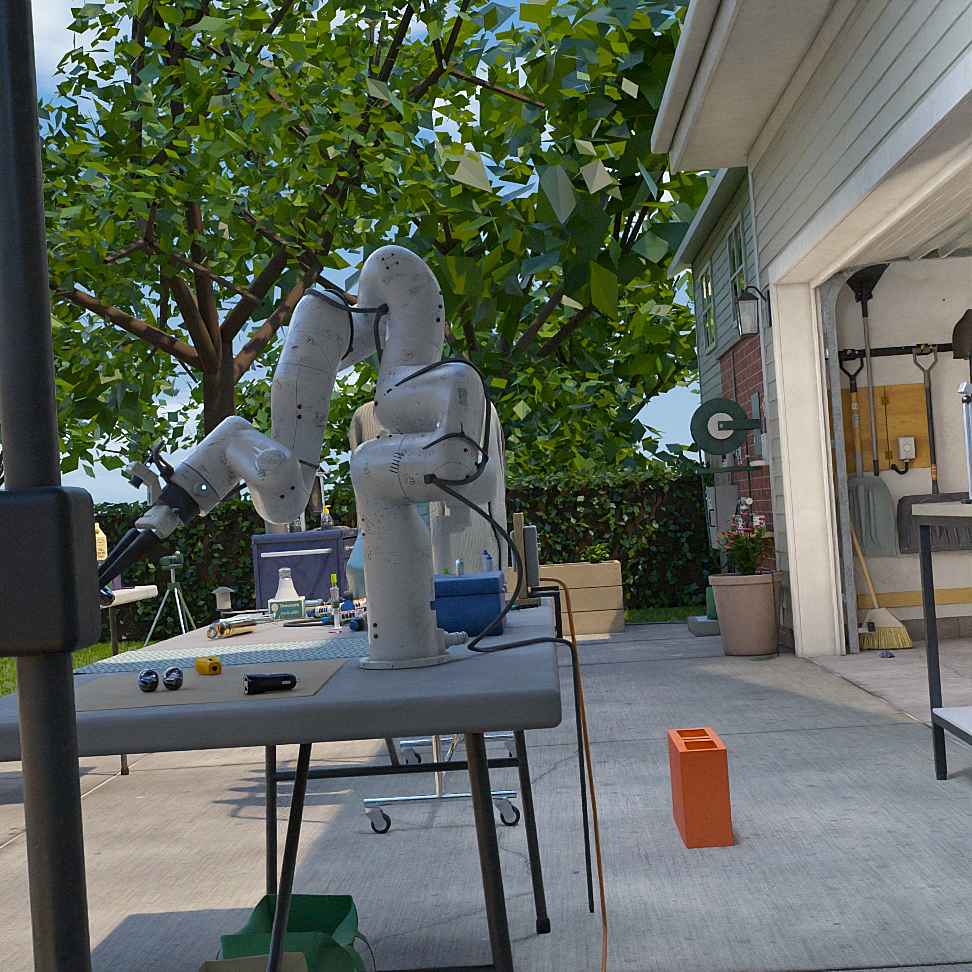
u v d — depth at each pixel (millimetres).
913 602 8703
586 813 2218
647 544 12739
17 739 1634
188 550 12955
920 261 8752
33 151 1056
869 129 5909
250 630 2779
